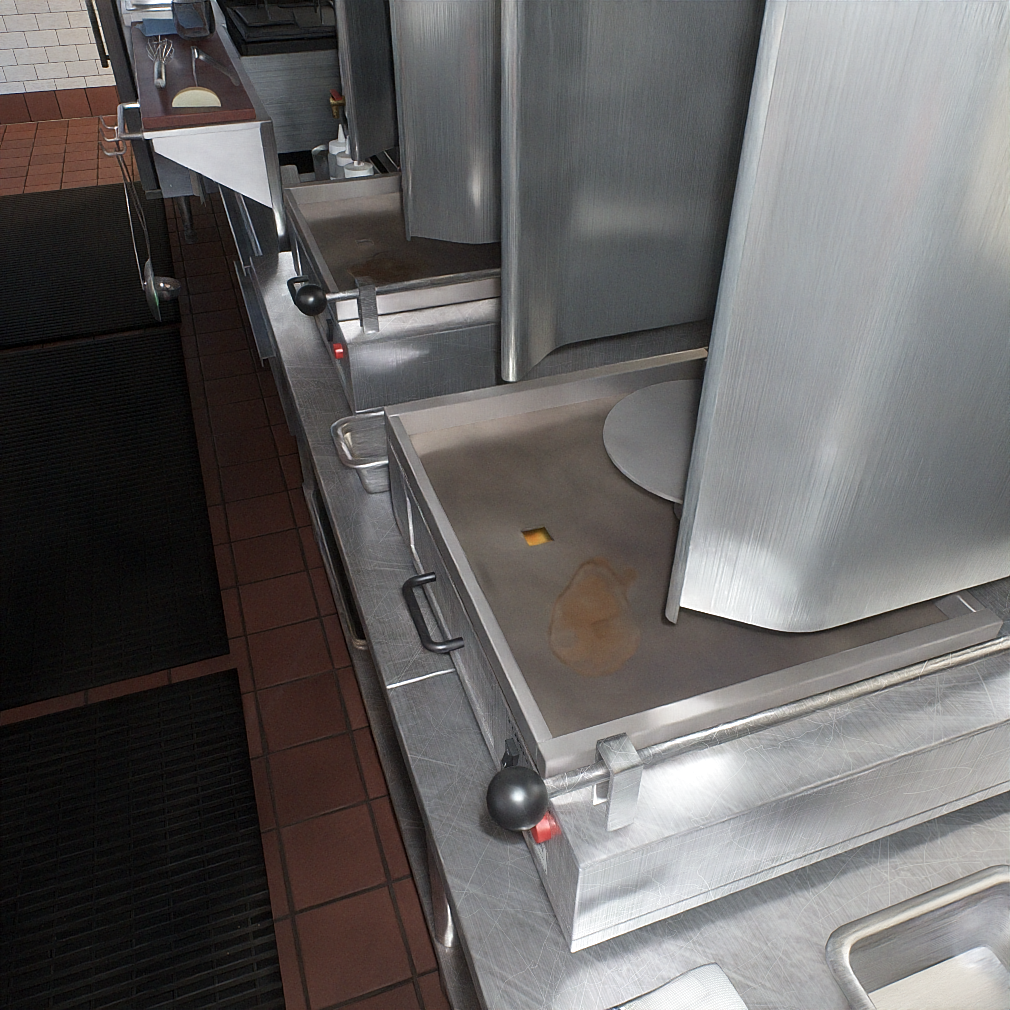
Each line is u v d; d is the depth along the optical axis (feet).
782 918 2.176
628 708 2.112
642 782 1.953
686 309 3.116
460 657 2.649
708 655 2.244
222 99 5.196
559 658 2.236
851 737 2.047
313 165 6.715
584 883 1.850
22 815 4.976
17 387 8.618
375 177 4.831
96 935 4.449
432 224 3.717
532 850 2.203
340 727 5.491
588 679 2.182
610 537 2.604
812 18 1.269
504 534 2.615
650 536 2.608
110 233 11.700
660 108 2.636
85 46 15.479
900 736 2.049
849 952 1.908
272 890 4.667
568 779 1.749
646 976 2.068
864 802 2.094
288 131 6.790
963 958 2.094
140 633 6.067
